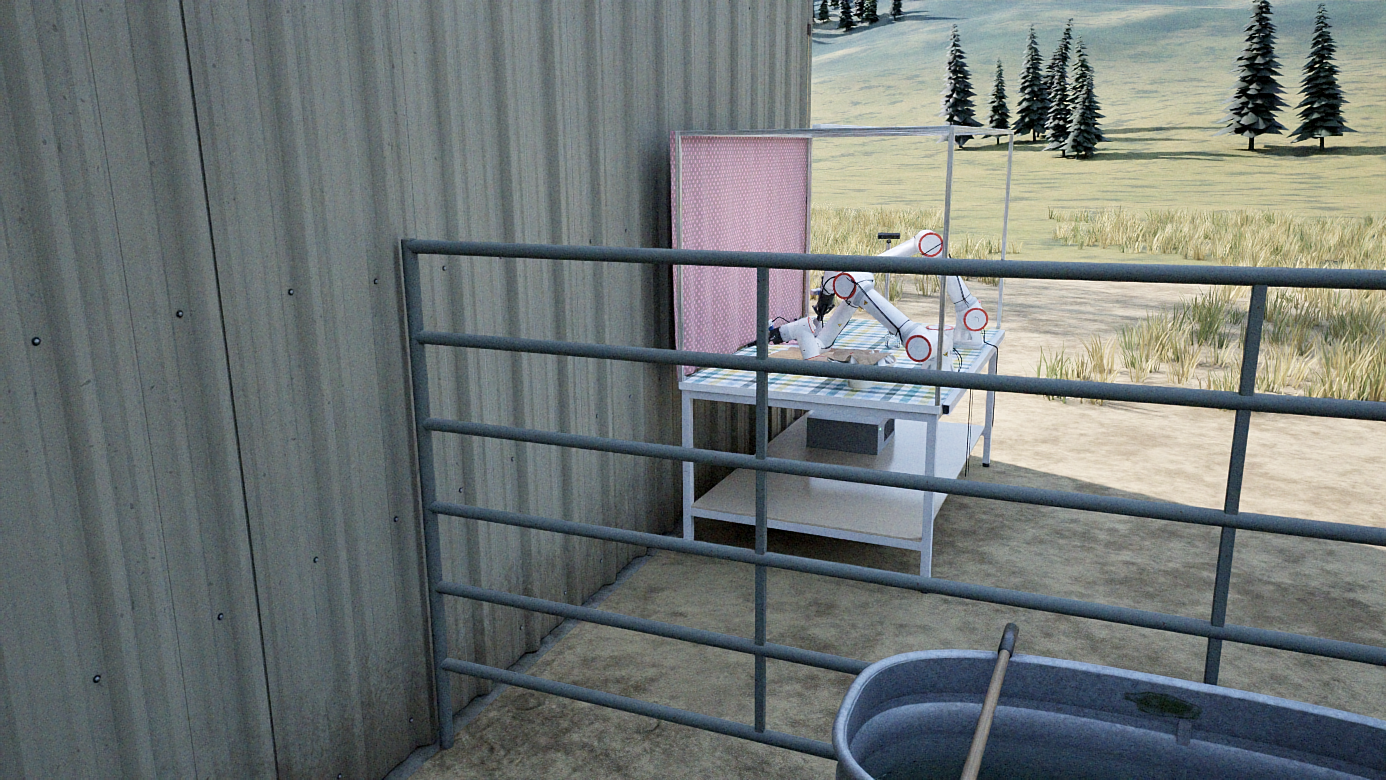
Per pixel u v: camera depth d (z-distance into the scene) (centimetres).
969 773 166.1
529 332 340.3
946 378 218.0
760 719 257.0
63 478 190.8
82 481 193.2
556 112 340.2
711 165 443.4
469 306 307.3
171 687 217.0
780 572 423.7
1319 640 202.1
